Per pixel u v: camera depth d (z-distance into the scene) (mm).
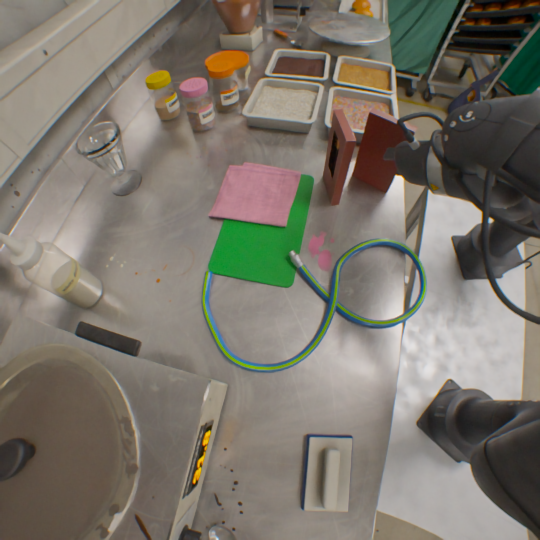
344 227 512
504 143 176
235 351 428
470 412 404
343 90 639
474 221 694
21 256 317
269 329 441
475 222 693
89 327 329
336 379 405
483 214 194
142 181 584
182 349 432
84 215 555
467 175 242
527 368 1178
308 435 361
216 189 561
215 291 470
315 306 453
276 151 600
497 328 570
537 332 1249
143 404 275
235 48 828
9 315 448
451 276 631
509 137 174
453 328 579
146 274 489
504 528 419
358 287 463
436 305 603
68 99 448
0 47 369
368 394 392
